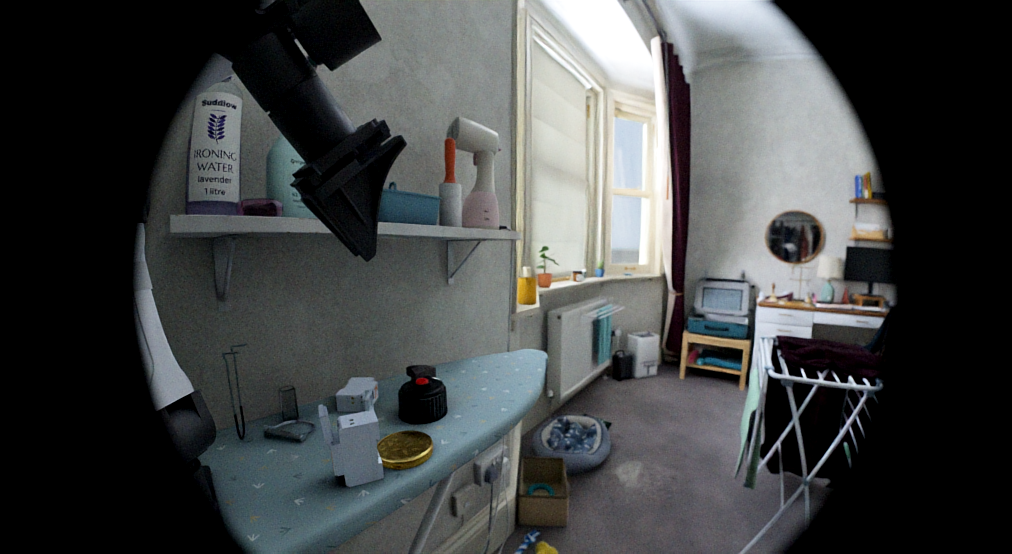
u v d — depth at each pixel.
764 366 1.024
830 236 2.529
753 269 2.933
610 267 2.950
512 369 0.832
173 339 0.459
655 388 2.723
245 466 0.412
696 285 3.172
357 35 0.240
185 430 0.273
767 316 2.457
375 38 0.253
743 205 2.934
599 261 2.844
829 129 2.421
